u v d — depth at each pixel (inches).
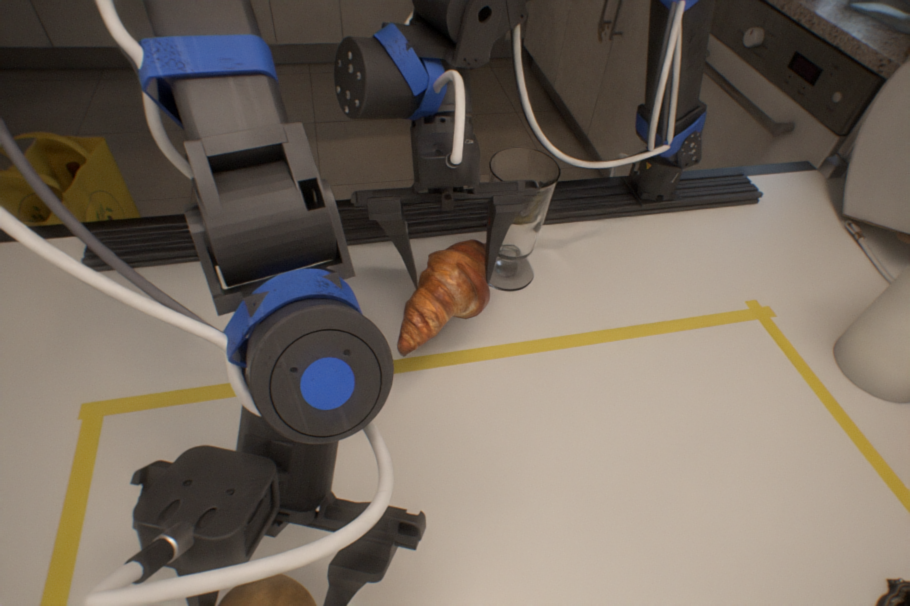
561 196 30.90
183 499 9.04
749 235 31.28
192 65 10.71
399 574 17.77
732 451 21.81
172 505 9.01
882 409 23.80
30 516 18.04
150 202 74.20
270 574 7.46
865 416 23.48
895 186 29.59
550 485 20.24
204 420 20.83
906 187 29.06
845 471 21.62
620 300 26.94
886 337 22.74
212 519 8.86
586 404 22.74
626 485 20.48
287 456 11.38
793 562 19.06
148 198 74.73
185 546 8.32
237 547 8.79
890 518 20.47
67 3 86.83
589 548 18.82
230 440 20.38
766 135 49.82
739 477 21.07
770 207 33.31
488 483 20.10
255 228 10.69
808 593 18.42
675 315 26.57
